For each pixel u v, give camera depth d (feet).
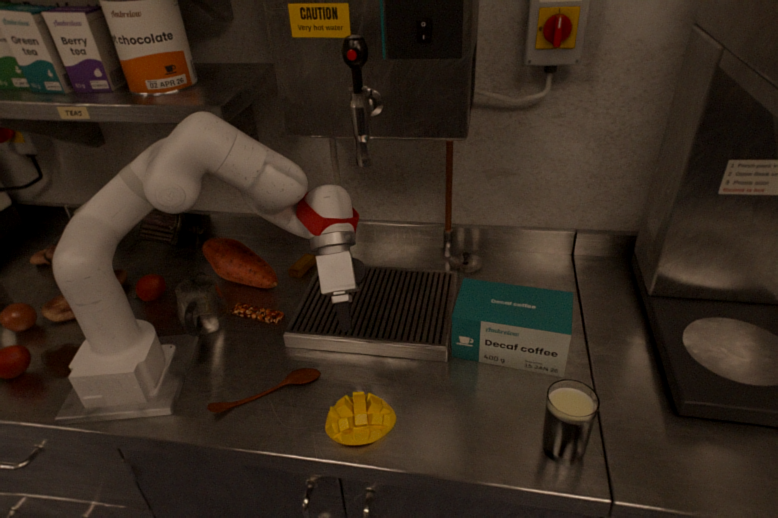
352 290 2.939
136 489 3.458
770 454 2.685
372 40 2.916
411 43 2.877
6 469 3.269
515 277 3.954
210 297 3.514
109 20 3.101
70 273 2.700
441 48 2.863
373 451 2.794
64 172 4.718
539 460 2.706
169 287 4.084
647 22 3.253
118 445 3.038
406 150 3.993
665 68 3.374
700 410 2.783
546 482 2.607
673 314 3.319
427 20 2.771
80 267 2.708
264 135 4.147
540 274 3.968
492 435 2.838
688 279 3.346
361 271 2.885
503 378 3.155
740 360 2.986
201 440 2.915
